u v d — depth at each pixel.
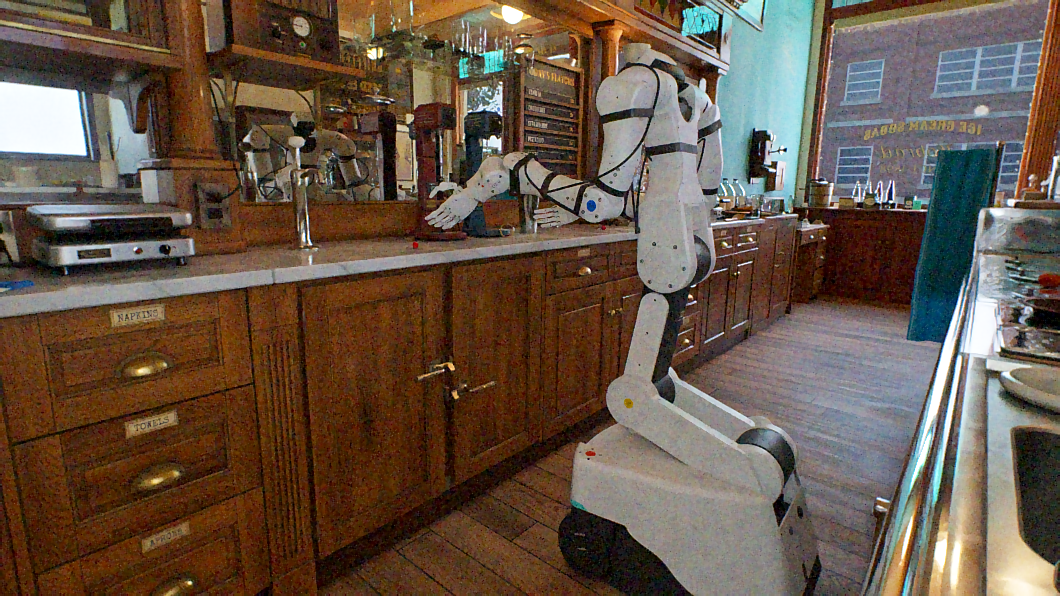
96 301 0.968
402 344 1.533
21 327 0.910
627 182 1.289
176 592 1.132
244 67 1.453
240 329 1.184
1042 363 0.923
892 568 0.404
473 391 1.702
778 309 4.557
